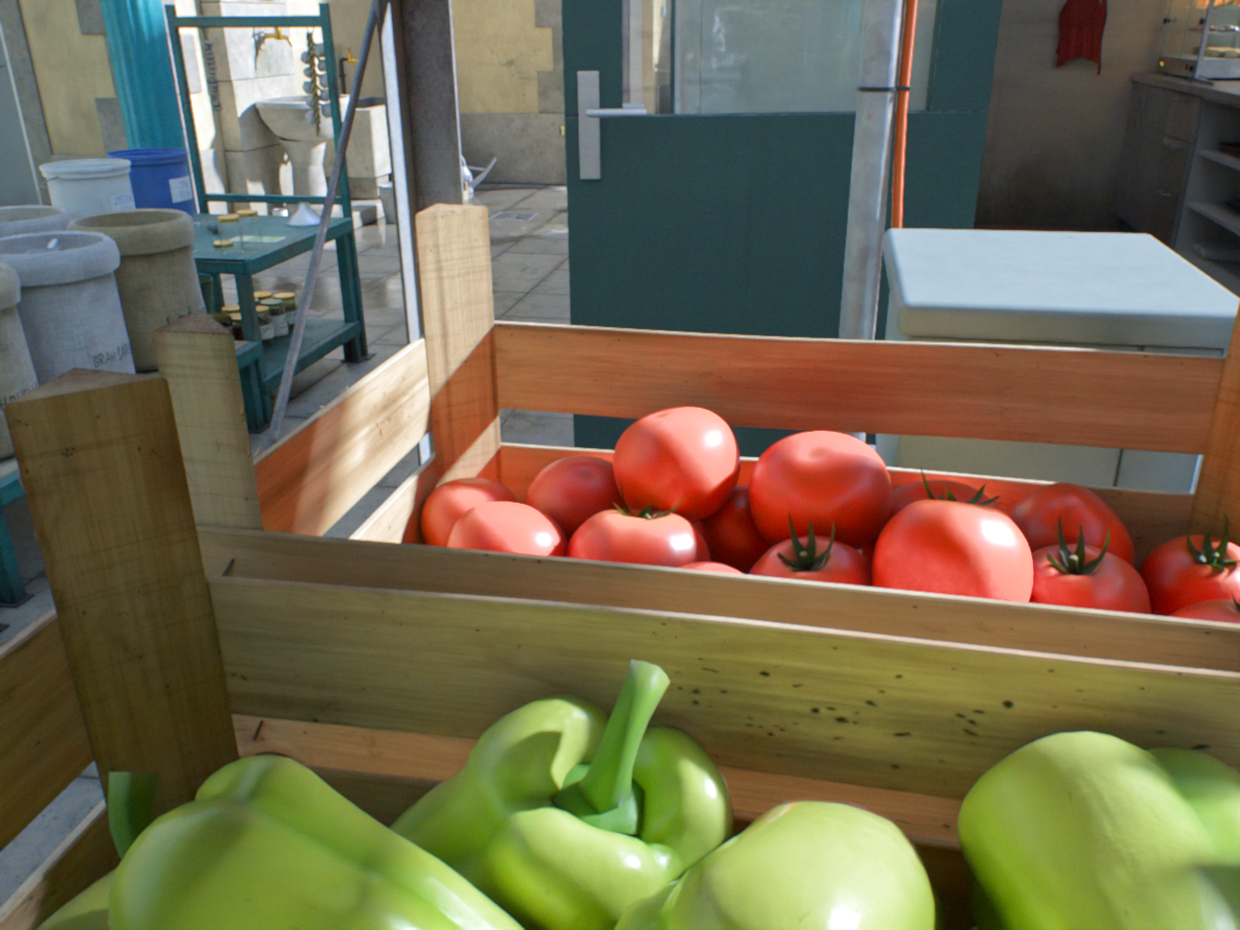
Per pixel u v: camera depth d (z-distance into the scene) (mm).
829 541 548
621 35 2178
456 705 369
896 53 917
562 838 299
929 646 324
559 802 318
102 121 5829
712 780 323
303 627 368
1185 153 5213
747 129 2255
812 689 339
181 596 364
